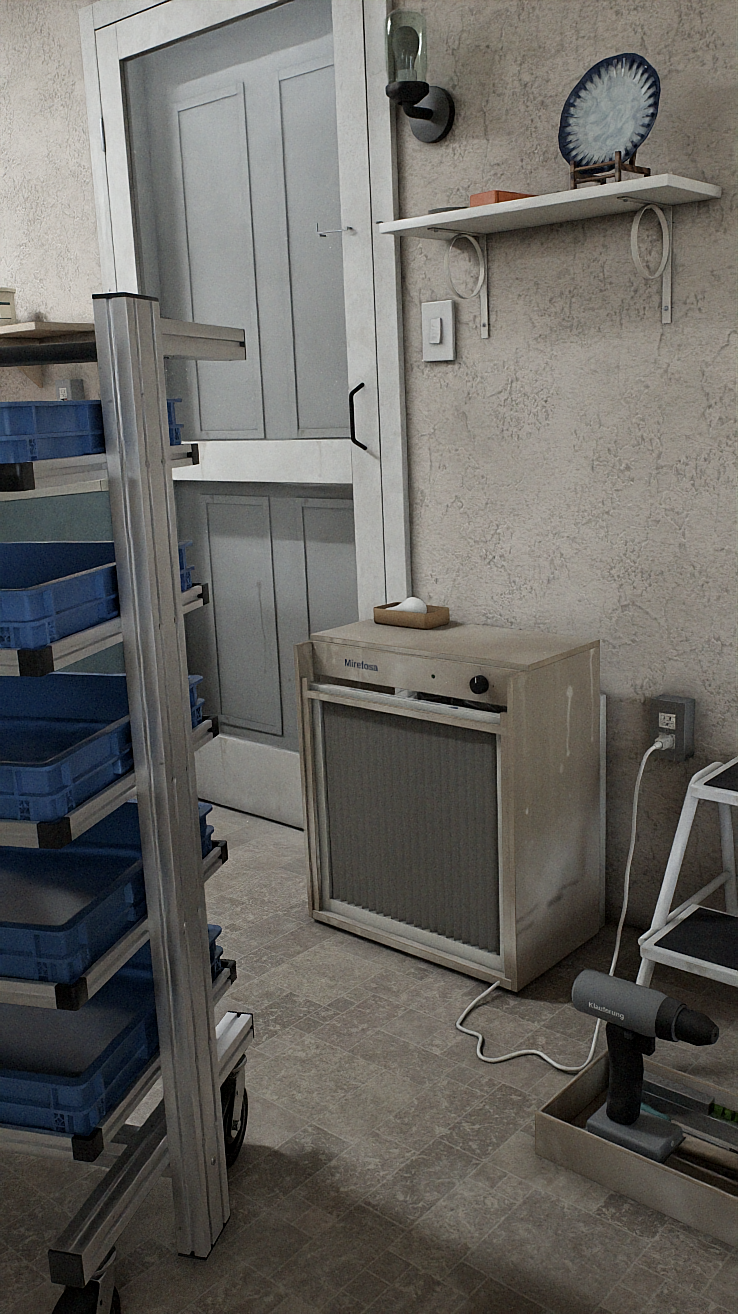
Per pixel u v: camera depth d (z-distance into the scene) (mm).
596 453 2185
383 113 2334
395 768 2201
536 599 2339
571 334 2172
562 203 1916
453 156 2268
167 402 1408
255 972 2211
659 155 1993
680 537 2104
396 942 2255
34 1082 1257
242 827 2977
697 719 2152
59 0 2958
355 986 2143
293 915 2451
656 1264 1431
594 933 2279
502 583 2387
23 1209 1577
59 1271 1235
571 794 2146
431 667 2115
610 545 2203
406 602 2355
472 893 2133
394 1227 1514
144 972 1622
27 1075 1269
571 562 2268
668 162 1985
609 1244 1468
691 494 2074
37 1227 1541
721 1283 1397
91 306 3112
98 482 3139
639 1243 1468
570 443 2218
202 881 1417
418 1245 1480
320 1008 2070
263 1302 1396
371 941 2318
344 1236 1501
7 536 2944
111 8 2805
